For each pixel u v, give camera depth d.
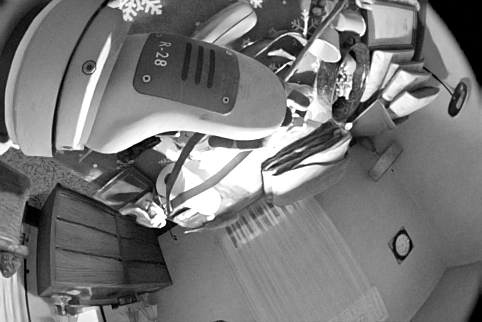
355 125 0.805
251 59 0.067
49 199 0.950
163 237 1.952
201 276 1.599
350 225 1.238
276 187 0.891
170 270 1.747
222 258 1.600
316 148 0.796
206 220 1.090
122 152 0.445
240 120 0.069
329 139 0.824
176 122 0.062
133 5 0.172
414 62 0.246
